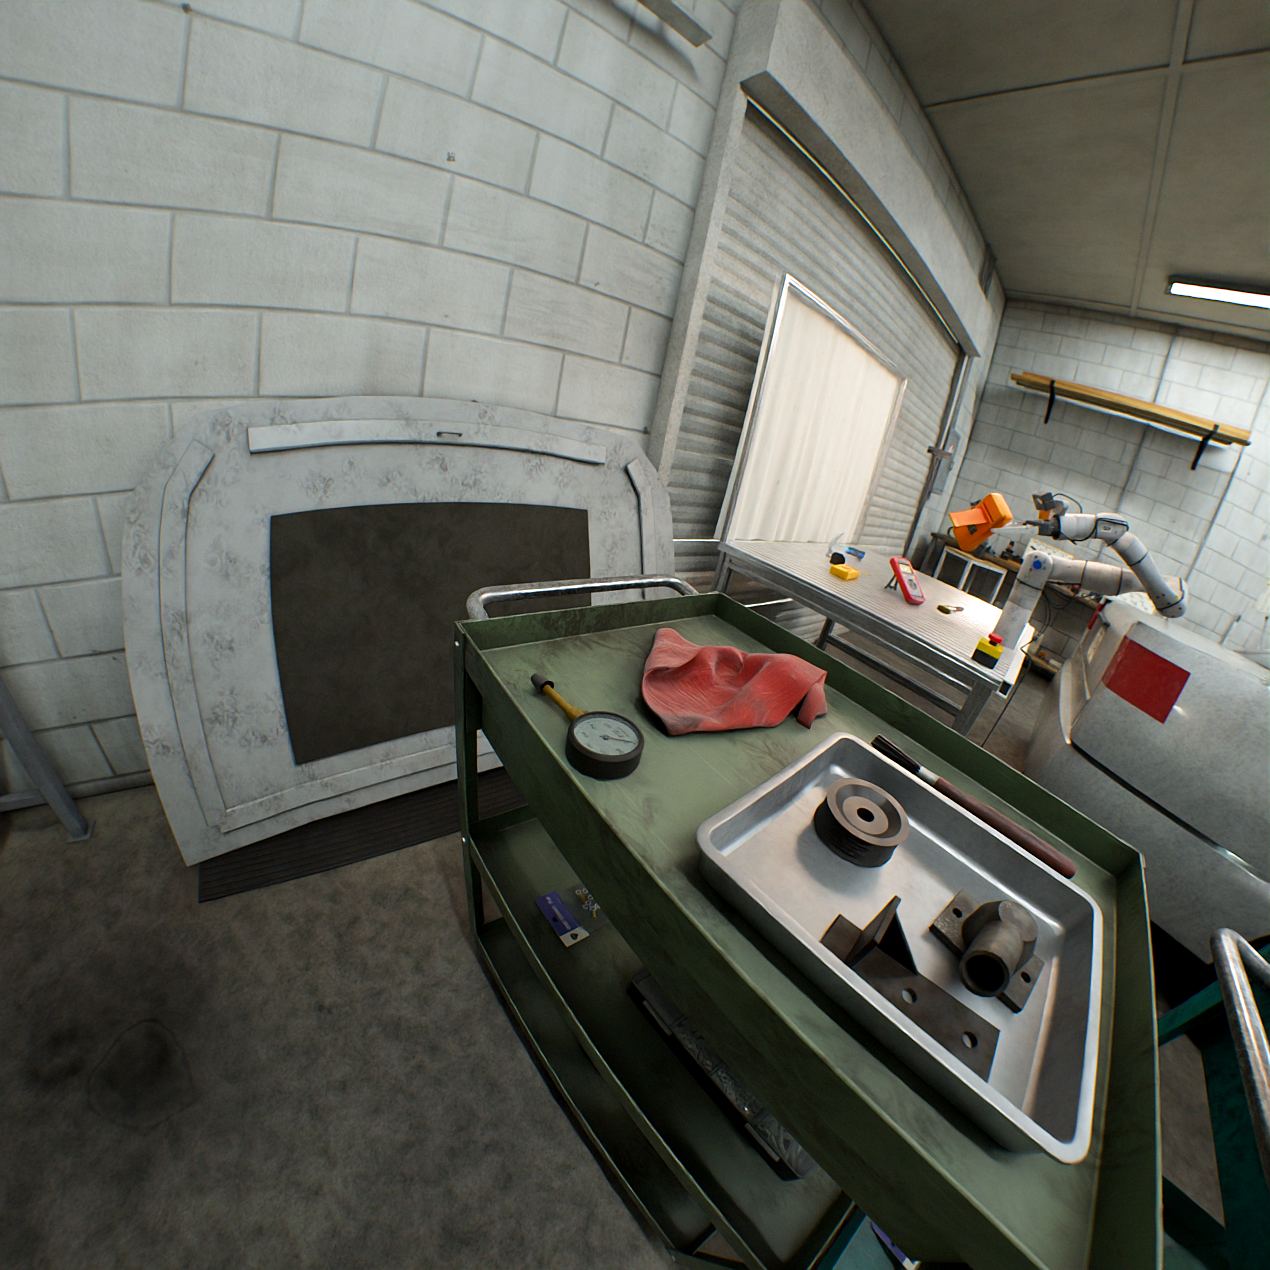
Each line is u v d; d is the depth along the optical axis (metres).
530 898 0.582
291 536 0.887
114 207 0.419
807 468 1.754
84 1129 0.299
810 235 1.428
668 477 1.538
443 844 1.113
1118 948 0.230
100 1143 0.297
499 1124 0.557
